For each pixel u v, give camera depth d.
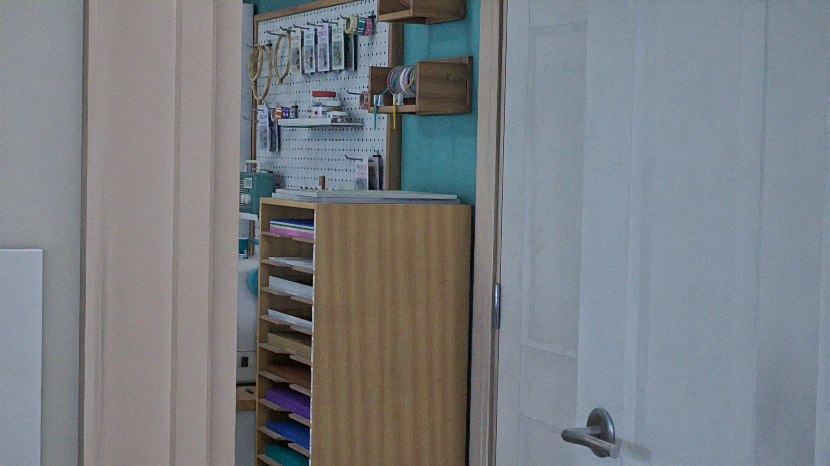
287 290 3.346
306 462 3.289
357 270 3.183
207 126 0.841
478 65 3.283
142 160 0.824
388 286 3.212
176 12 0.828
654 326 1.914
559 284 2.972
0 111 0.808
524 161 3.096
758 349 1.731
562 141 2.962
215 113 0.854
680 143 1.865
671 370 1.882
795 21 1.674
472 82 3.309
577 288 2.910
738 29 1.765
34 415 0.818
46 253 0.821
